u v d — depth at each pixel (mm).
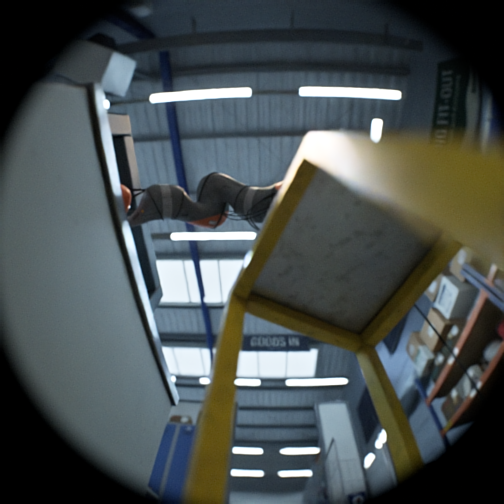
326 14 3173
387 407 417
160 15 3010
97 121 399
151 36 3716
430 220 83
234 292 503
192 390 9547
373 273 516
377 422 5955
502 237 55
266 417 9993
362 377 7316
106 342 435
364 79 4677
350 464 2511
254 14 3227
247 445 10756
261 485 9164
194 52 4511
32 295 280
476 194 68
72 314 353
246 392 9475
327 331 544
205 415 278
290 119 5138
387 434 387
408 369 4803
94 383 389
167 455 2268
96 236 418
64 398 313
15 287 254
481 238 61
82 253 382
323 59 4562
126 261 518
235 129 5267
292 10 3073
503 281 52
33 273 284
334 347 8574
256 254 465
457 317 2626
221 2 2809
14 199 253
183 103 5009
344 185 440
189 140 5398
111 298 459
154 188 846
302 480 9292
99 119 399
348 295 542
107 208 450
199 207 944
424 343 3165
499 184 60
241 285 496
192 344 8494
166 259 6886
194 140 5434
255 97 4936
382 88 4741
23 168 263
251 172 5772
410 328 4831
